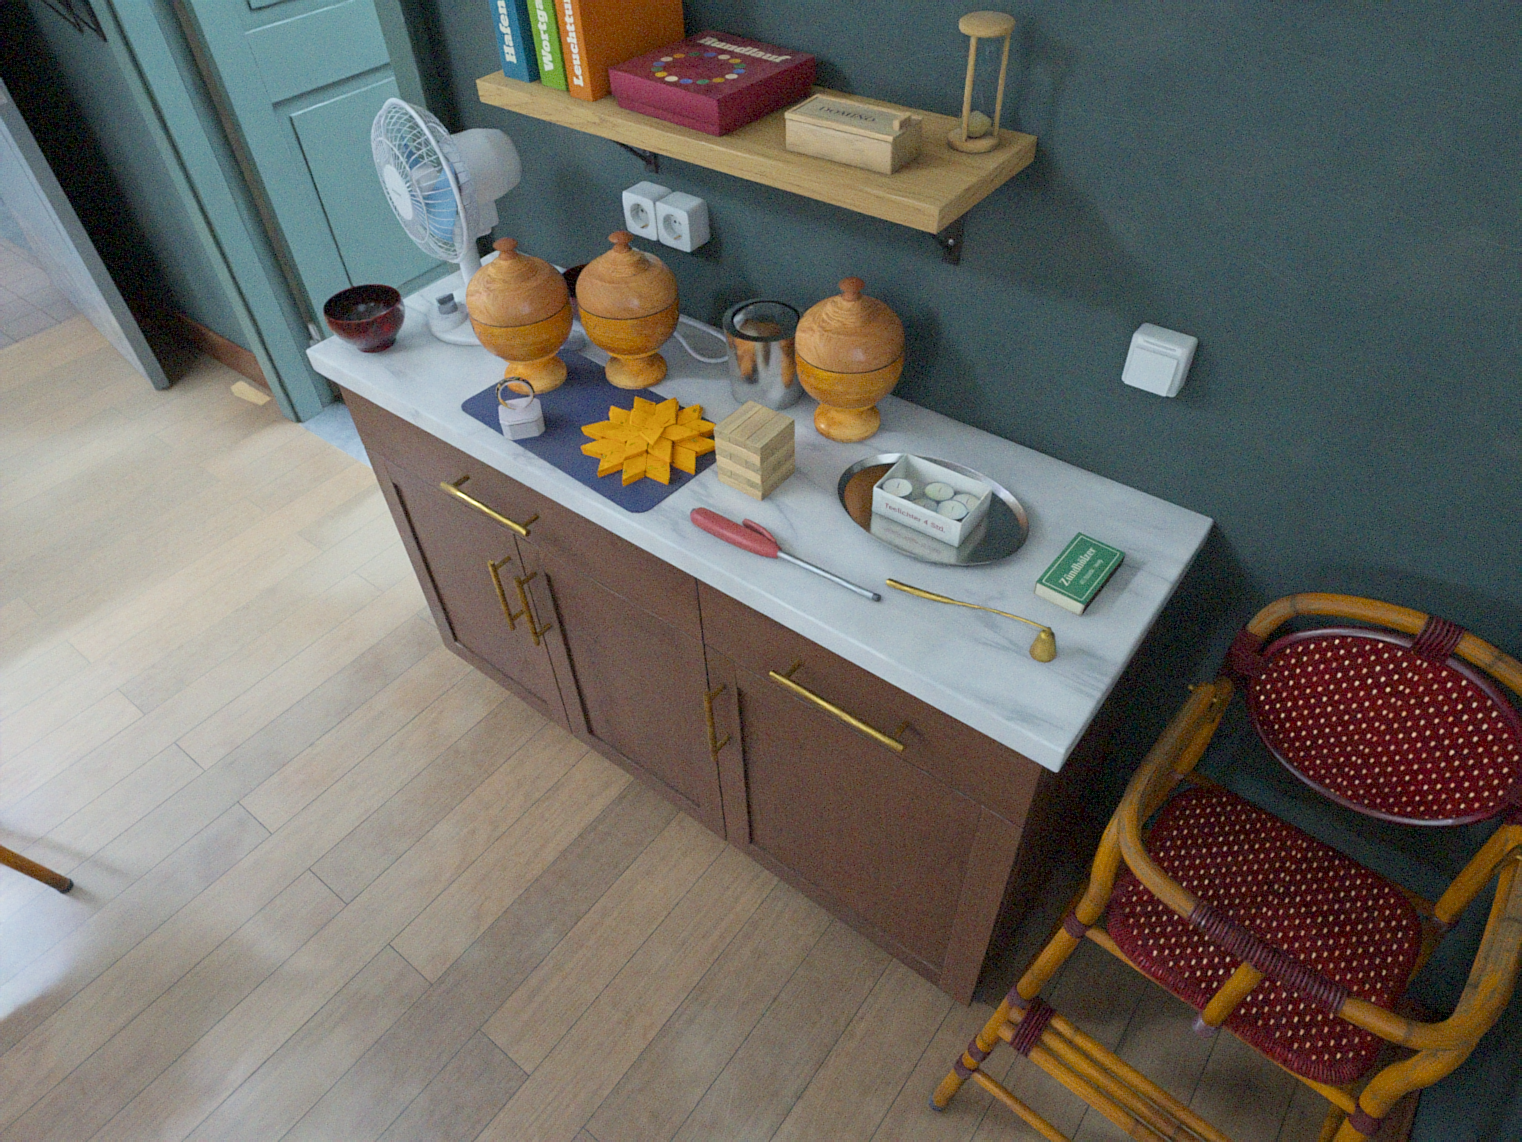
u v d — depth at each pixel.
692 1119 1.544
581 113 1.193
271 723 2.129
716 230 1.473
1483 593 1.077
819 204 1.326
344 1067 1.617
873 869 1.481
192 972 1.740
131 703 2.182
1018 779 1.102
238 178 2.489
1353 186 0.926
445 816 1.949
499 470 1.456
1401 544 1.102
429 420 1.457
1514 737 1.018
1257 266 1.022
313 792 1.999
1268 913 1.158
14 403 3.052
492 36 1.526
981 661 1.080
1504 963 0.903
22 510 2.677
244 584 2.440
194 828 1.949
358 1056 1.629
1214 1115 1.522
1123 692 1.411
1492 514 1.022
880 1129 1.524
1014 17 1.026
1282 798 1.439
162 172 2.606
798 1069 1.591
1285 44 0.893
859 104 1.060
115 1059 1.638
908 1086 1.567
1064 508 1.255
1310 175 0.943
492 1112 1.561
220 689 2.202
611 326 1.373
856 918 1.612
